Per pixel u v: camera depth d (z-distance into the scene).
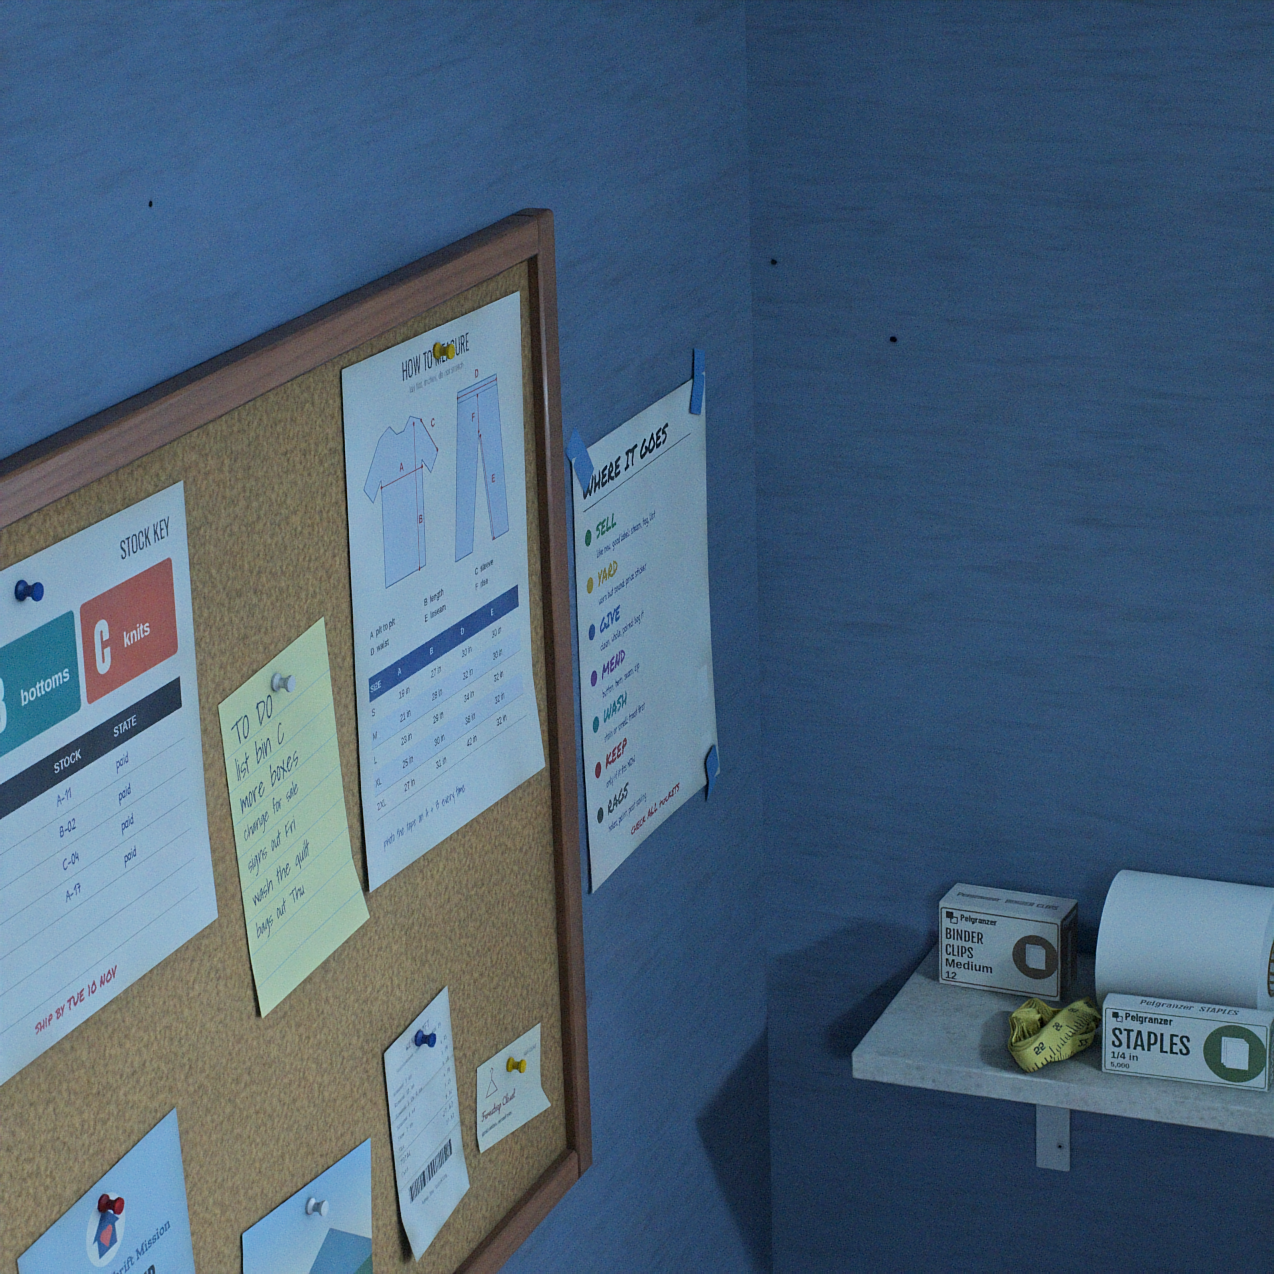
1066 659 2.247
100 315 1.480
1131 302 2.153
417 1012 1.833
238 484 1.589
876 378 2.233
